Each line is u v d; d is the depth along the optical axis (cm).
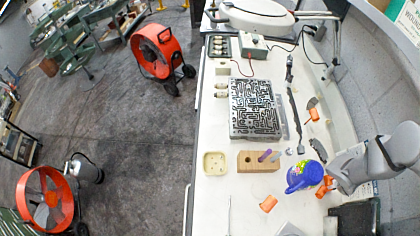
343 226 31.1
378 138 15.5
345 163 30.6
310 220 40.3
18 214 69.2
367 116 37.6
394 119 24.8
